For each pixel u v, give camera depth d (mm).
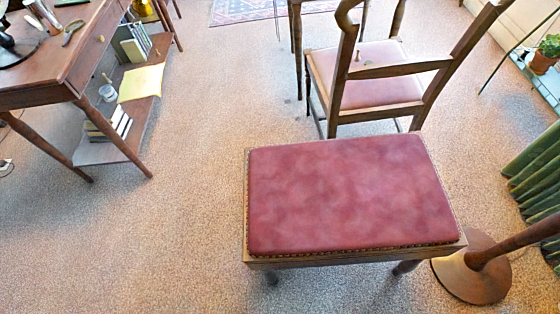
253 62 1896
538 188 1007
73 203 1449
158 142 1606
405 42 1807
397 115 1001
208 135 1581
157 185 1438
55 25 980
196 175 1439
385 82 1010
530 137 1285
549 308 902
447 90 1525
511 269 973
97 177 1526
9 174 1643
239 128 1577
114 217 1366
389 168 740
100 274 1208
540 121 1327
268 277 934
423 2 2051
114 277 1193
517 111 1380
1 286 1235
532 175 1017
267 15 2213
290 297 1057
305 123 1531
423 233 639
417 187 698
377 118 1008
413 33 1851
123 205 1398
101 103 1612
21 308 1164
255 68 1856
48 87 903
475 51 1673
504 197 1145
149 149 1586
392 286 1025
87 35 977
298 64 1405
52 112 1927
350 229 666
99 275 1206
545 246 973
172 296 1117
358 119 1006
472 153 1285
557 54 1051
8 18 3123
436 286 1001
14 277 1252
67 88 910
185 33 2247
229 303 1075
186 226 1287
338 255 664
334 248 656
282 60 1865
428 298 983
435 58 753
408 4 2059
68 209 1432
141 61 1784
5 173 1653
